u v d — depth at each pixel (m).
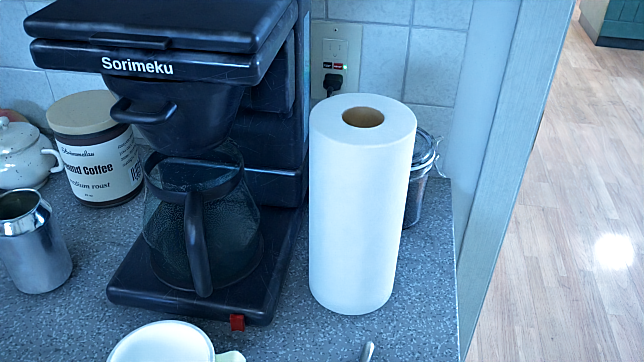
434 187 0.769
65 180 0.765
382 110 0.491
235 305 0.542
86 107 0.672
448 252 0.660
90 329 0.554
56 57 0.400
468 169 0.788
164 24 0.380
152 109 0.424
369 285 0.550
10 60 0.797
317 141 0.465
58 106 0.673
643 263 1.917
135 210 0.714
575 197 2.233
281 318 0.572
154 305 0.554
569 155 2.497
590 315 1.719
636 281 1.844
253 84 0.388
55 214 0.703
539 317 1.710
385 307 0.587
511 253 1.950
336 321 0.570
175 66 0.388
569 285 1.825
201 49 0.380
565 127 2.711
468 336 0.998
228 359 0.464
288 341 0.548
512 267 1.892
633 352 1.602
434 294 0.604
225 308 0.542
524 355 1.591
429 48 0.680
